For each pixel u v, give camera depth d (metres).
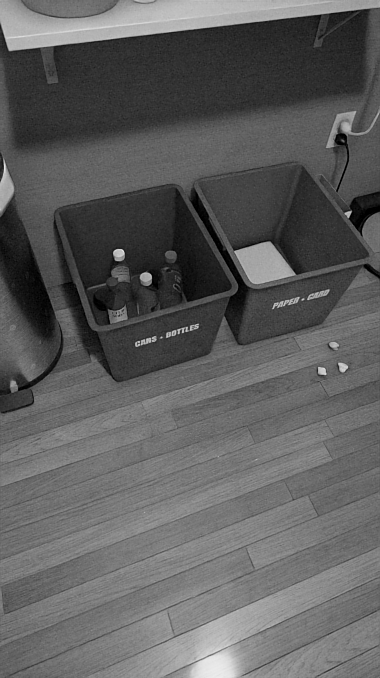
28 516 1.113
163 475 1.183
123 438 1.235
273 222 1.587
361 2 0.848
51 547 1.076
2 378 1.221
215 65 1.107
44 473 1.173
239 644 0.985
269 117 1.286
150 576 1.051
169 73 1.083
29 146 1.106
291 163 1.420
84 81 1.029
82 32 0.725
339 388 1.352
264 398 1.322
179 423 1.267
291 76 1.205
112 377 1.339
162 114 1.162
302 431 1.269
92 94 1.059
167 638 0.986
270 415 1.293
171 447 1.227
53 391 1.305
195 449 1.227
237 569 1.067
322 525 1.131
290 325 1.407
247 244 1.630
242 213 1.505
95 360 1.369
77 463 1.191
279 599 1.037
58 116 1.072
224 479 1.185
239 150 1.342
